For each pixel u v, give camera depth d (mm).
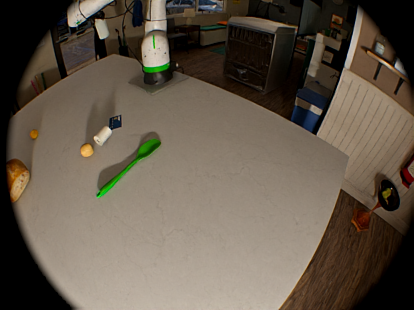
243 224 426
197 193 479
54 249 313
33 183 438
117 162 533
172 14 3152
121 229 395
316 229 410
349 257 978
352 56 803
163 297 297
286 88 2584
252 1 4386
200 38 3659
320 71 1780
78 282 274
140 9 2392
